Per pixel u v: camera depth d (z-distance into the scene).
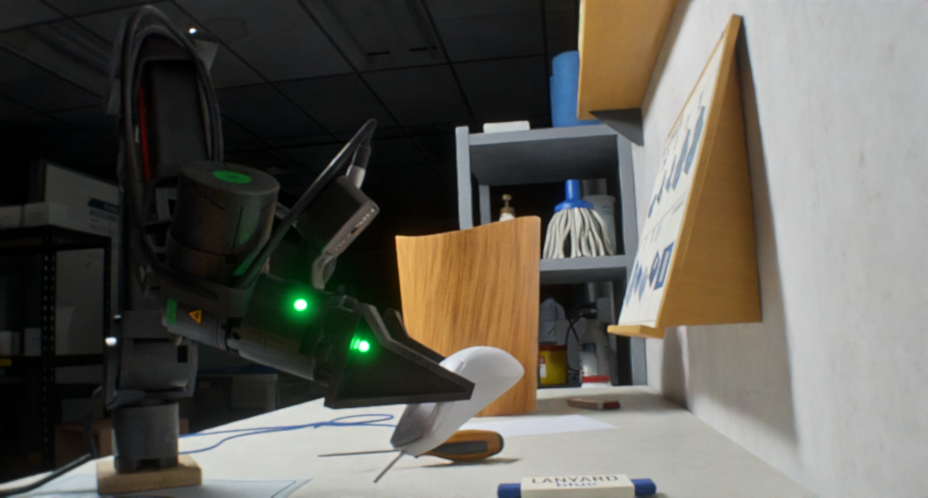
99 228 3.352
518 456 0.709
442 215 9.814
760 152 0.602
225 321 0.415
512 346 1.073
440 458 0.683
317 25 3.639
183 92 0.560
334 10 3.564
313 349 0.353
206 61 0.624
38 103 4.493
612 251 1.709
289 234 10.108
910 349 0.347
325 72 4.319
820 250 0.473
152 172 0.496
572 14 3.643
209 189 0.391
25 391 2.834
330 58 4.102
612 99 1.330
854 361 0.422
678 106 0.983
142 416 0.597
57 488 0.584
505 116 5.392
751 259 0.631
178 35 0.527
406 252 1.116
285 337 0.413
